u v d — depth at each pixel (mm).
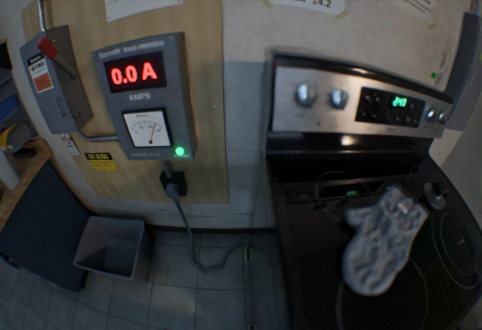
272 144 488
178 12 436
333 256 282
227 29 499
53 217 734
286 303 230
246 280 1084
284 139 480
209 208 1124
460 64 422
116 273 1005
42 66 351
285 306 233
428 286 182
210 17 456
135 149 654
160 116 556
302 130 427
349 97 384
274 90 378
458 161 812
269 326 330
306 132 468
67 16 350
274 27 496
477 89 427
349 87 371
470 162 685
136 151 661
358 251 264
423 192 377
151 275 1053
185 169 866
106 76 456
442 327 97
